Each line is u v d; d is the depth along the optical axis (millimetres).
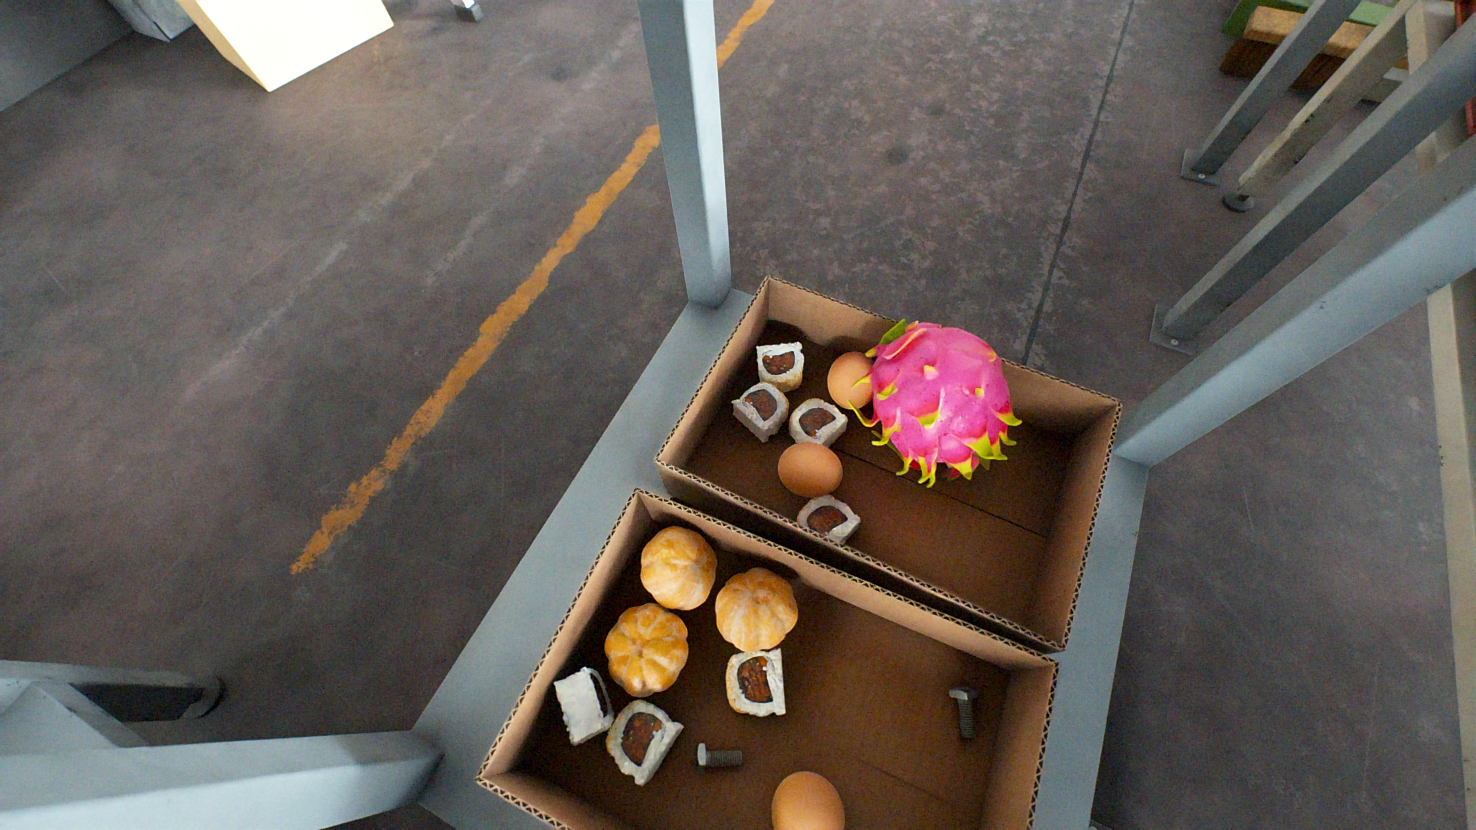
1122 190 991
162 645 690
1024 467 467
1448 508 410
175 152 1120
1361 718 615
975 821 359
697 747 372
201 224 1024
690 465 477
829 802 326
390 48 1264
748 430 490
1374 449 756
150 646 689
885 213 983
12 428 839
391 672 667
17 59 1196
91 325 924
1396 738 605
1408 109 527
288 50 1188
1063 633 347
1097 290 892
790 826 319
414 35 1285
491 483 774
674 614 392
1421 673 633
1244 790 589
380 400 841
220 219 1029
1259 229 688
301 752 332
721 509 431
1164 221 954
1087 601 488
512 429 811
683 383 602
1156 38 1191
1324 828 572
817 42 1223
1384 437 764
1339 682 631
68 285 966
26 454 818
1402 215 307
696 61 403
